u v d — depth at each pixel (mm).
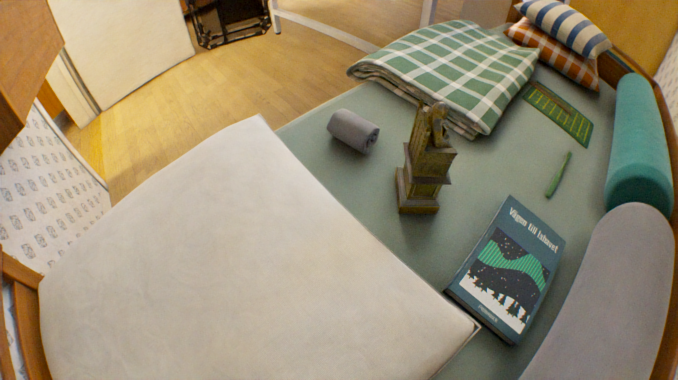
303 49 1654
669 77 473
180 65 1658
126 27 1177
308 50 1643
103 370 180
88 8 875
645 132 340
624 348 140
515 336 298
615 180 358
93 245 267
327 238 301
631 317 158
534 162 502
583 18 591
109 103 1416
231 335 224
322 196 346
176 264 264
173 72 1609
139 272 252
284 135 539
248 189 322
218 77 1509
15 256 269
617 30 724
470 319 286
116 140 1247
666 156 284
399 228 425
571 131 564
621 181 340
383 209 444
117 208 319
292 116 1273
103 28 1051
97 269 241
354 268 281
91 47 1064
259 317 235
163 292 245
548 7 639
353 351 227
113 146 1220
